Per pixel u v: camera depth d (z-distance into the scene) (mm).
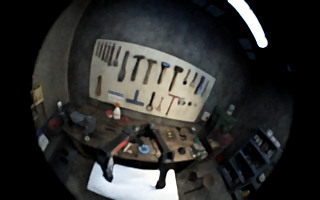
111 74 865
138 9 570
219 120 1182
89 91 884
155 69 933
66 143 557
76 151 619
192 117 1332
